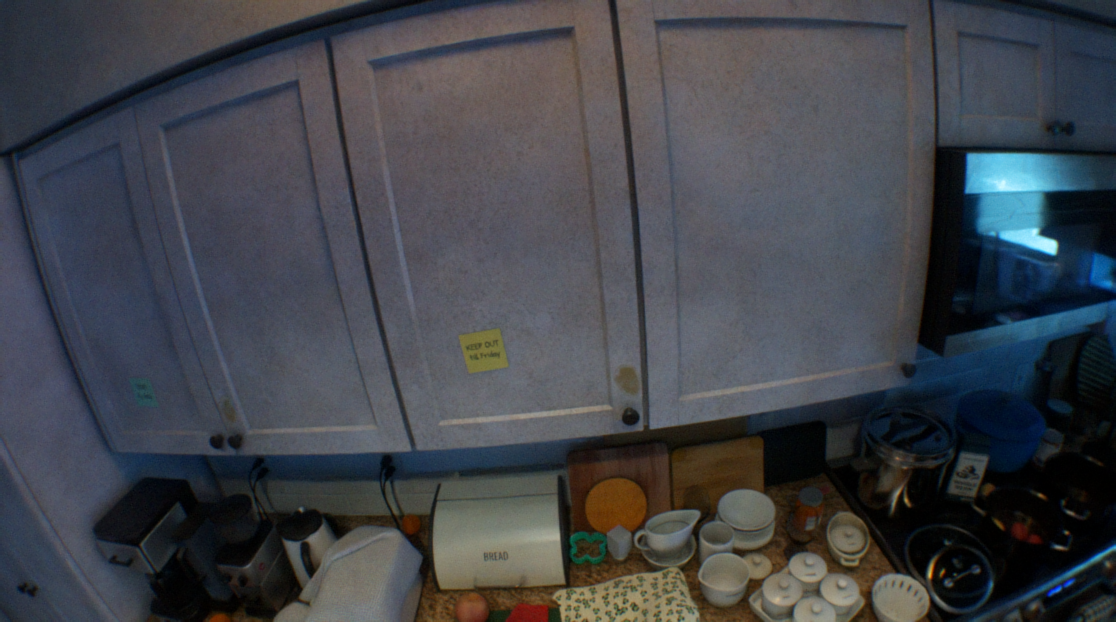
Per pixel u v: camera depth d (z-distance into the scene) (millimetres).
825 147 721
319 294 819
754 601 912
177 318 834
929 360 1188
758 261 789
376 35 671
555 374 862
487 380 868
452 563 1068
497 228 779
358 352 848
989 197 654
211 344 851
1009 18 606
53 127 701
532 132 728
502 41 682
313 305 826
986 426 982
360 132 722
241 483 1365
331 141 726
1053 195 643
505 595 1054
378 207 762
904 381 857
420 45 678
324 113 711
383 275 800
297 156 740
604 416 882
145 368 883
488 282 808
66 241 787
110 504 933
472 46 685
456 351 850
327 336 846
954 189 680
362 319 827
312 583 950
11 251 733
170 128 717
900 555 900
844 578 839
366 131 722
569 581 1062
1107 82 623
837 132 711
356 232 776
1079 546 703
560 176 750
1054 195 643
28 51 621
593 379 864
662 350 837
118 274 811
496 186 756
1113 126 652
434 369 863
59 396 840
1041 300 722
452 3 672
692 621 827
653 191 748
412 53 684
